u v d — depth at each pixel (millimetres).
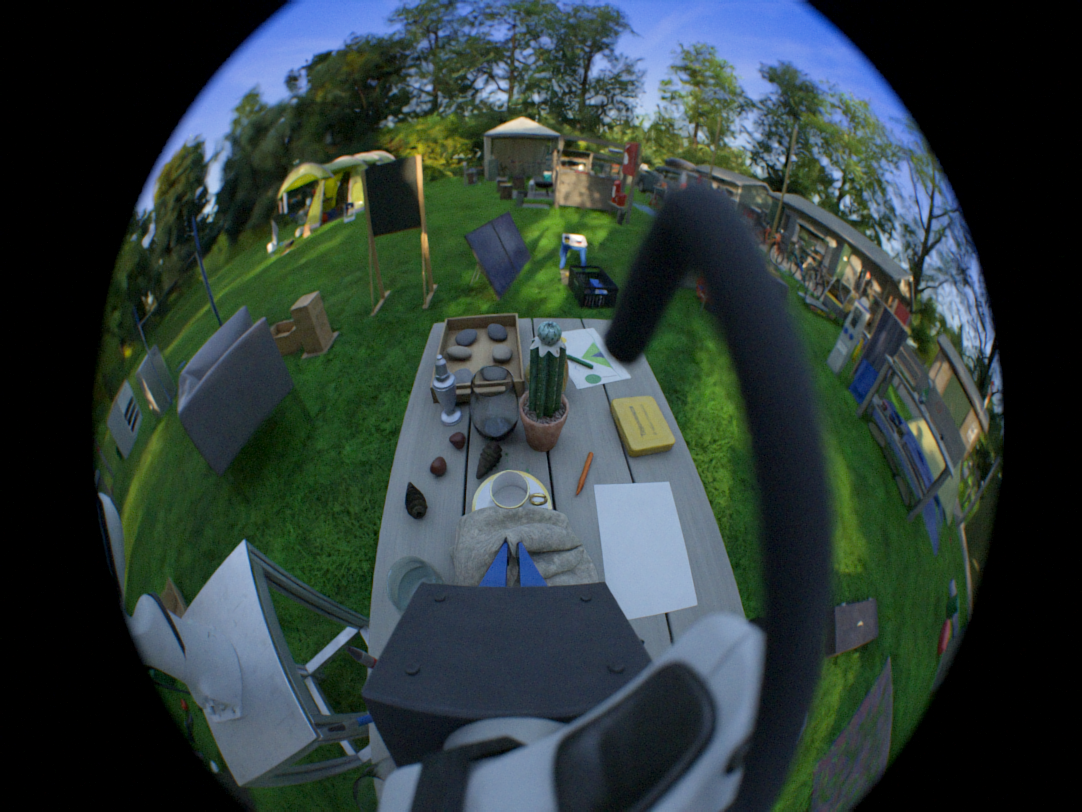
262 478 1101
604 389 663
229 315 2594
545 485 488
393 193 1724
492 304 2303
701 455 1468
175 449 1003
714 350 2164
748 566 1049
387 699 62
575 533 438
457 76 8625
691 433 1542
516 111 11651
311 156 8399
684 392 1773
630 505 472
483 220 4199
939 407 774
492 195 6260
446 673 81
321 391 1562
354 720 139
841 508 1214
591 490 487
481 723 63
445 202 5753
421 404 584
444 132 9567
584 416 592
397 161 1545
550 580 306
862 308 1746
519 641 105
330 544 1007
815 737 409
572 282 2507
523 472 475
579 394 632
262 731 120
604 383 661
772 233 1845
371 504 1166
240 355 801
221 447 769
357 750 451
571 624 118
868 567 903
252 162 6461
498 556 236
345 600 845
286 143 7341
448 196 6426
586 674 86
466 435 543
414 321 2097
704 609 359
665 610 362
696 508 472
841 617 732
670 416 611
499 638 106
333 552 990
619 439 561
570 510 462
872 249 4172
